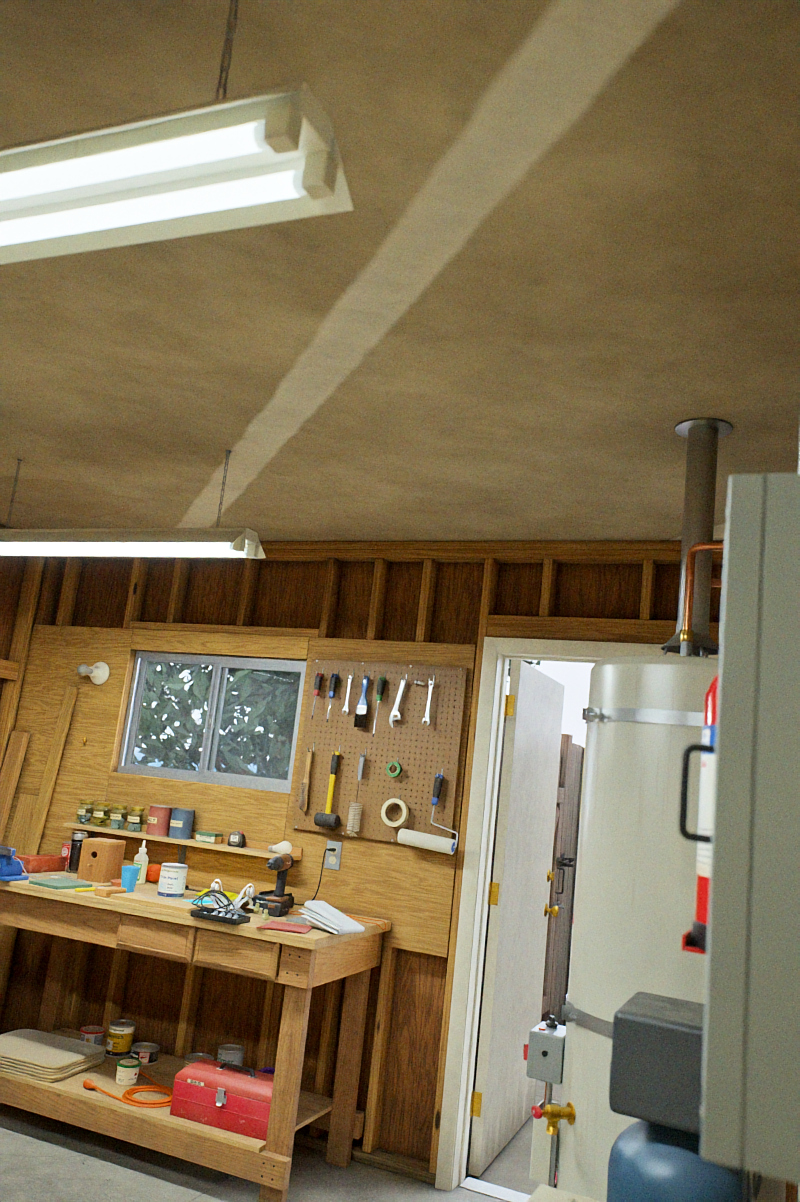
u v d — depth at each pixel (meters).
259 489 3.672
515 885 4.092
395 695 4.069
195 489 3.771
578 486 3.223
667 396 2.436
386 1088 3.853
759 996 0.761
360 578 4.386
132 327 2.374
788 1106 0.738
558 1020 5.797
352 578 4.402
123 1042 4.069
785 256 1.778
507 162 1.594
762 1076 0.749
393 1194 3.505
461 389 2.528
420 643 4.099
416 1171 3.653
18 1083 3.716
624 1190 1.662
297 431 2.984
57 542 3.334
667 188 1.618
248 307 2.200
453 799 3.871
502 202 1.703
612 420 2.628
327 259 1.955
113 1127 3.514
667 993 2.125
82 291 2.215
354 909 3.968
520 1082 4.264
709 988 0.776
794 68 1.337
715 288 1.910
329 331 2.276
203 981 4.276
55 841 4.650
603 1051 2.181
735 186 1.595
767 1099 0.745
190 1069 3.514
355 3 1.303
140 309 2.272
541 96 1.437
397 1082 3.841
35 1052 3.828
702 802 1.304
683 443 2.741
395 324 2.204
